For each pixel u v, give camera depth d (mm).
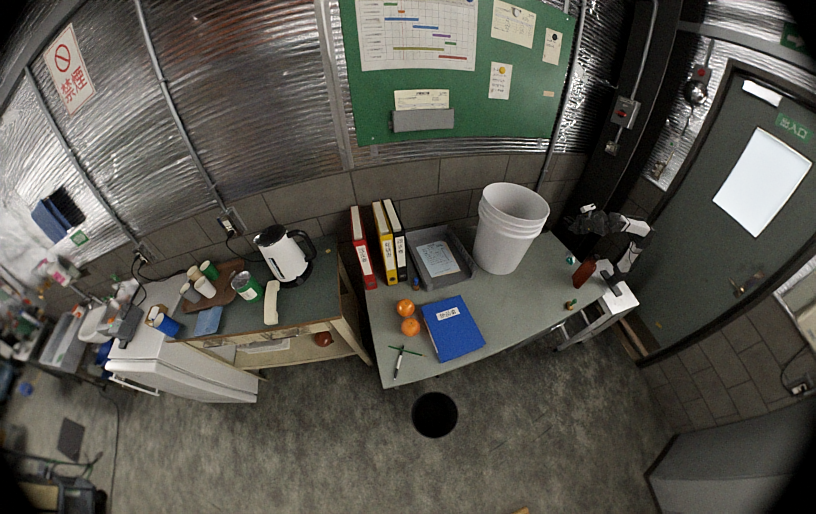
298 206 863
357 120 665
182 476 534
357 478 793
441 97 666
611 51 539
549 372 1166
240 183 697
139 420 684
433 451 909
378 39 478
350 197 910
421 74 593
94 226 442
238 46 368
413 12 428
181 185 590
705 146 440
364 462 867
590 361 1151
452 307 809
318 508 632
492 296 880
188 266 865
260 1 294
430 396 1064
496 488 699
